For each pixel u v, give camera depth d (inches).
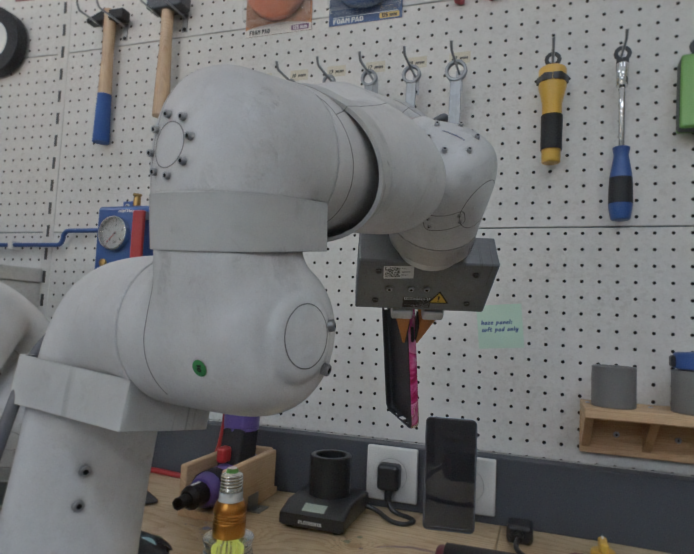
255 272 9.12
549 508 31.81
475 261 19.71
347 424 37.22
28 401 11.36
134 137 44.77
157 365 9.72
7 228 48.34
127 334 10.09
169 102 9.48
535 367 33.76
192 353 9.10
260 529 30.35
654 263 32.17
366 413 36.87
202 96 9.10
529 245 34.43
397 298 21.14
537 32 35.32
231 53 42.48
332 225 11.92
